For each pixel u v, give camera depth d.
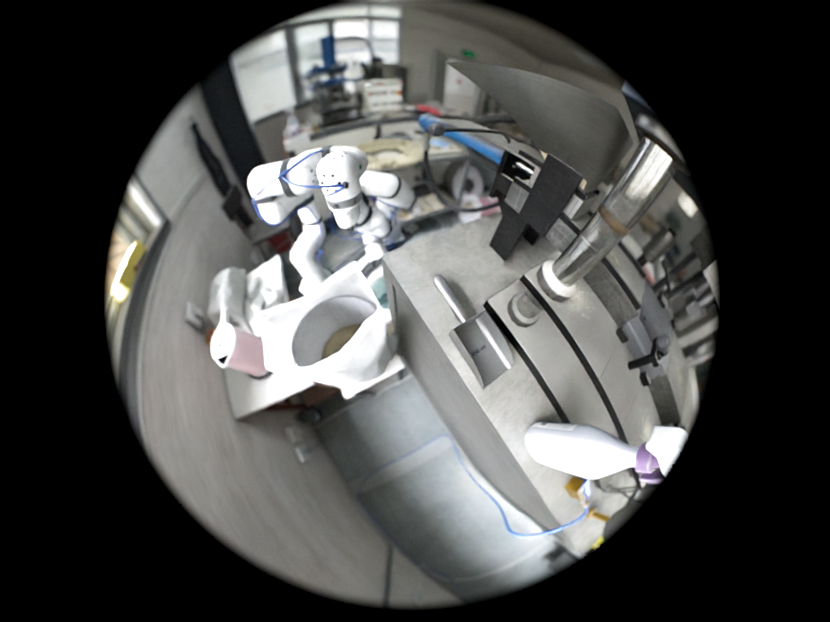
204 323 0.522
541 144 0.208
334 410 1.180
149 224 0.281
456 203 1.792
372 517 0.799
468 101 3.833
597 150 0.123
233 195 0.791
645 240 0.662
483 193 2.511
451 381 0.409
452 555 0.609
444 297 0.347
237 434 0.446
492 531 0.710
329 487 0.737
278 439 0.668
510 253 0.408
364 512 0.770
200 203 0.642
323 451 0.977
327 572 0.204
